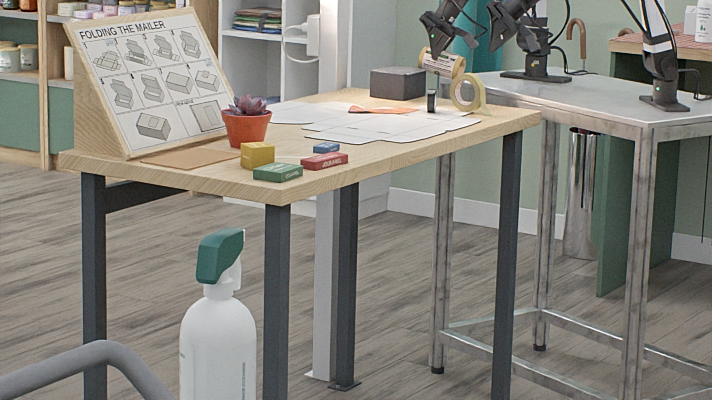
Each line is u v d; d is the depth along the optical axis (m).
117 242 6.181
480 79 4.158
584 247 6.095
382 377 4.750
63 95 7.268
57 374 1.888
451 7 4.383
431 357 4.792
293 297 5.527
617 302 5.571
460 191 6.625
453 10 4.386
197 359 1.781
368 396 4.589
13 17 7.758
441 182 4.660
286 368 3.422
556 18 6.260
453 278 5.812
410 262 6.010
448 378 4.757
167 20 3.777
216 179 3.340
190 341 1.782
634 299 4.078
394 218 6.676
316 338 4.698
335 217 4.602
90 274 3.630
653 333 5.237
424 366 4.857
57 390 4.570
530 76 4.593
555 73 4.730
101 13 7.132
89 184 3.584
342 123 3.974
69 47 7.269
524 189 6.466
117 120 3.500
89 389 3.695
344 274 4.578
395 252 6.145
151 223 6.486
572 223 6.105
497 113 4.190
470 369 4.841
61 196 6.905
